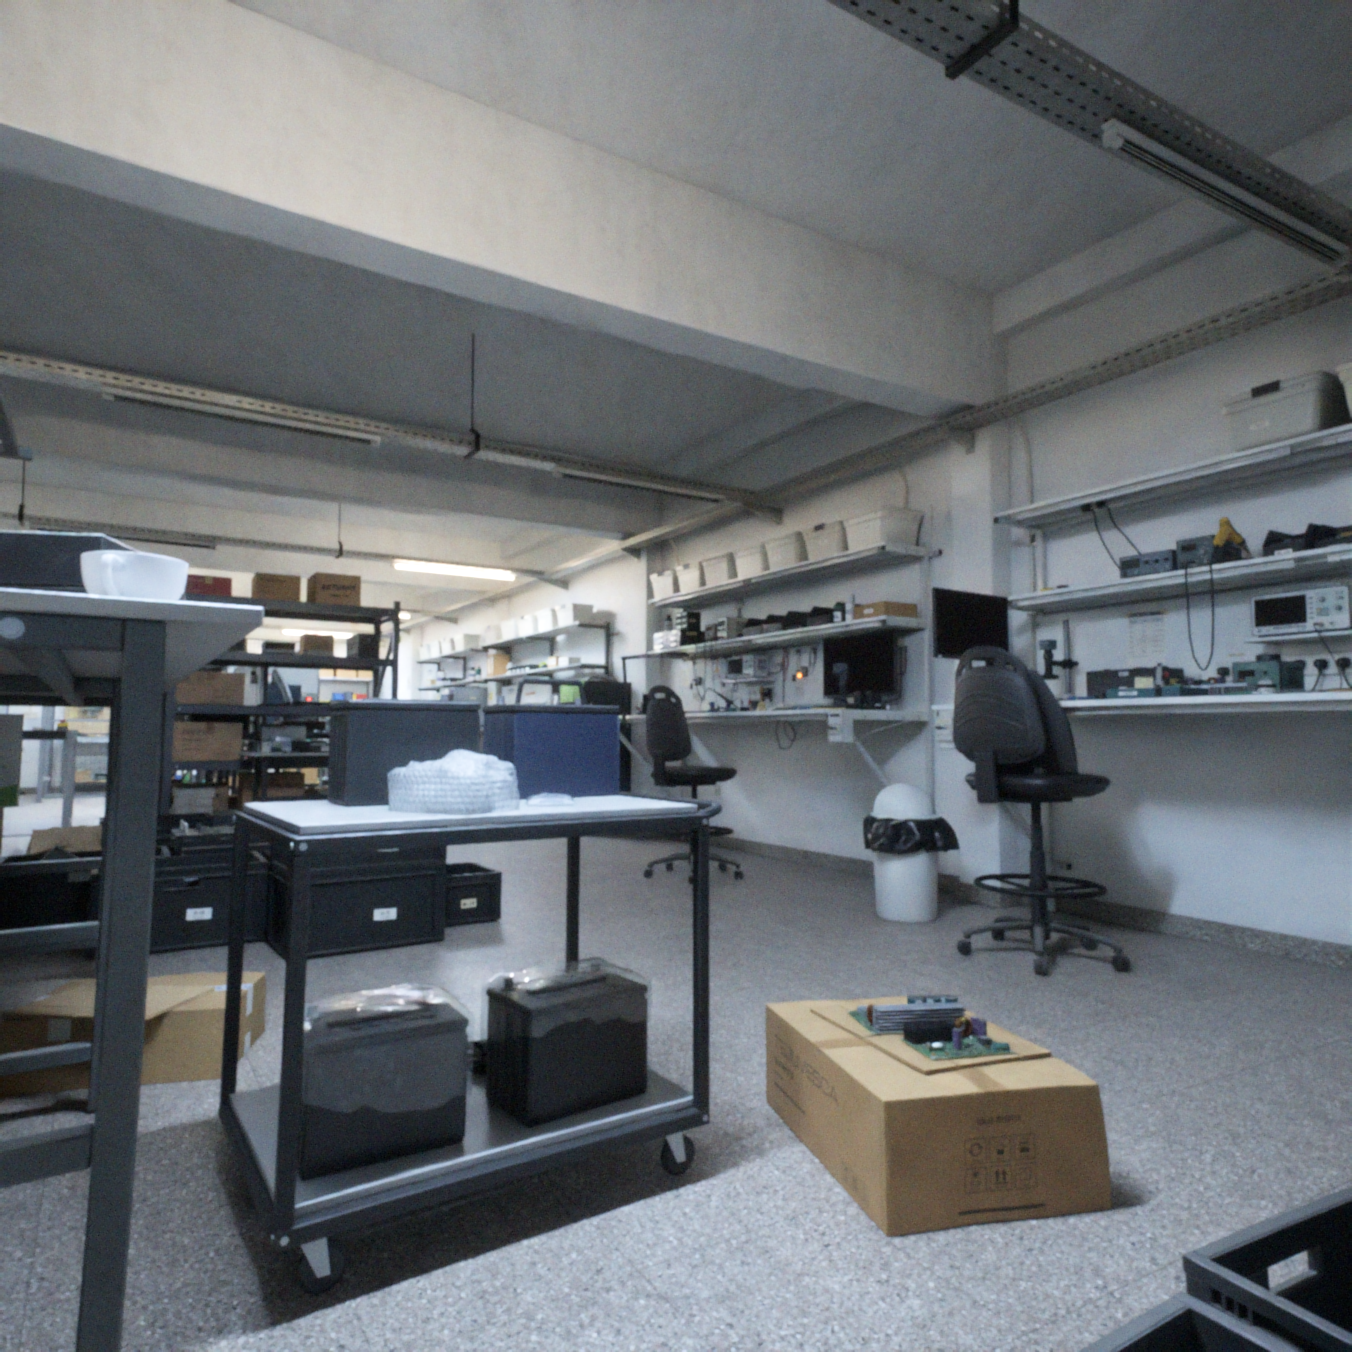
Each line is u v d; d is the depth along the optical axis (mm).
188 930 3601
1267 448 3382
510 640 9848
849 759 5691
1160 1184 1760
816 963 3375
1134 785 4122
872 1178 1602
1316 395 3231
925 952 3565
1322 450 3370
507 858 6196
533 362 5596
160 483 8393
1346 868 3436
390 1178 1448
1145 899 4063
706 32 3013
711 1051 2435
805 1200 1671
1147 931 4016
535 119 3425
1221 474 3659
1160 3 2927
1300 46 3121
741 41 3050
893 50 3092
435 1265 1471
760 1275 1444
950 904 4587
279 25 2992
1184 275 4042
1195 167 2589
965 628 3982
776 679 6233
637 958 3433
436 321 5062
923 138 3530
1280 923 3613
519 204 3391
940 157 3643
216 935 3649
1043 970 3232
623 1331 1312
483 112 3339
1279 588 3599
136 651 1043
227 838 4139
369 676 15365
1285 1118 2079
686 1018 2714
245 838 1828
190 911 3608
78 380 4184
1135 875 4104
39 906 3729
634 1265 1468
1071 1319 1355
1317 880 3513
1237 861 3750
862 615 5162
